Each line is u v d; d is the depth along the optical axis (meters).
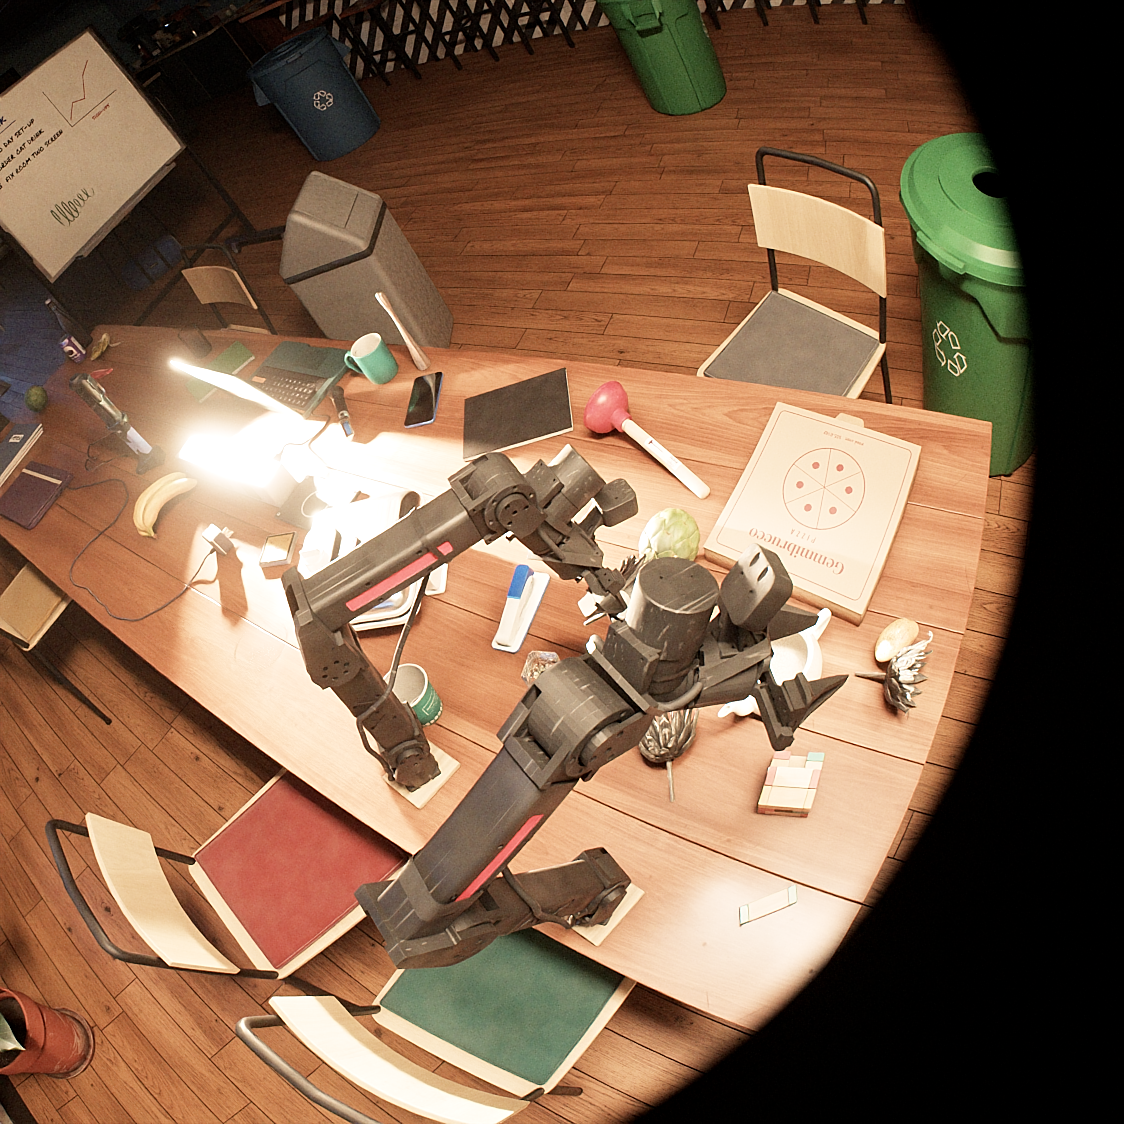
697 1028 0.792
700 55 2.698
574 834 0.783
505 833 0.423
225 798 2.058
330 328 2.872
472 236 3.417
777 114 2.499
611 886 0.587
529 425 1.355
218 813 2.029
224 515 1.770
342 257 2.606
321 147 5.222
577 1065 0.897
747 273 2.125
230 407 2.102
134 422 2.398
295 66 4.767
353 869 1.204
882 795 0.496
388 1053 0.758
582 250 2.821
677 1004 0.874
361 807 1.020
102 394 1.988
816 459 0.848
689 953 0.547
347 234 2.546
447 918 0.460
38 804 2.472
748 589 0.394
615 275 2.591
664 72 2.845
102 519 2.096
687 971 0.529
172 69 9.769
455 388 1.581
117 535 1.990
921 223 0.949
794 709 0.354
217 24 8.828
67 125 3.924
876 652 0.609
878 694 0.591
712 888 0.593
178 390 2.368
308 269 2.698
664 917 0.609
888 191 1.793
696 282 2.276
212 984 1.567
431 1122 0.955
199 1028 1.465
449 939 0.466
